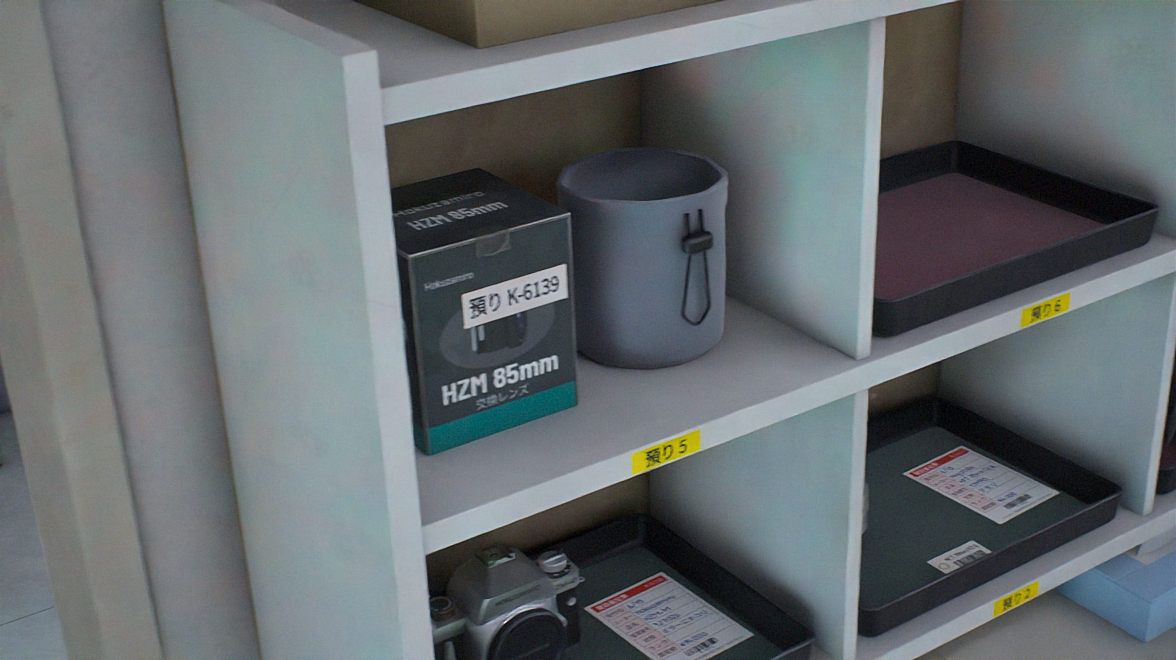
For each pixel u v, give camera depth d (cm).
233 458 101.3
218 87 84.7
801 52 94.8
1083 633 149.8
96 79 89.4
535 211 89.1
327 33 73.7
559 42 78.5
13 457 375.9
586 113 108.6
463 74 74.0
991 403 135.6
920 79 126.2
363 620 87.9
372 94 71.2
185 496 102.0
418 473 87.2
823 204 96.9
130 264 94.4
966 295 103.2
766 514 111.4
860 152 92.7
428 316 85.6
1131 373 121.5
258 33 77.6
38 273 90.3
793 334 102.0
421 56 76.9
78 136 89.9
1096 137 118.2
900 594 114.9
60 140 88.4
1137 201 114.0
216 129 86.8
